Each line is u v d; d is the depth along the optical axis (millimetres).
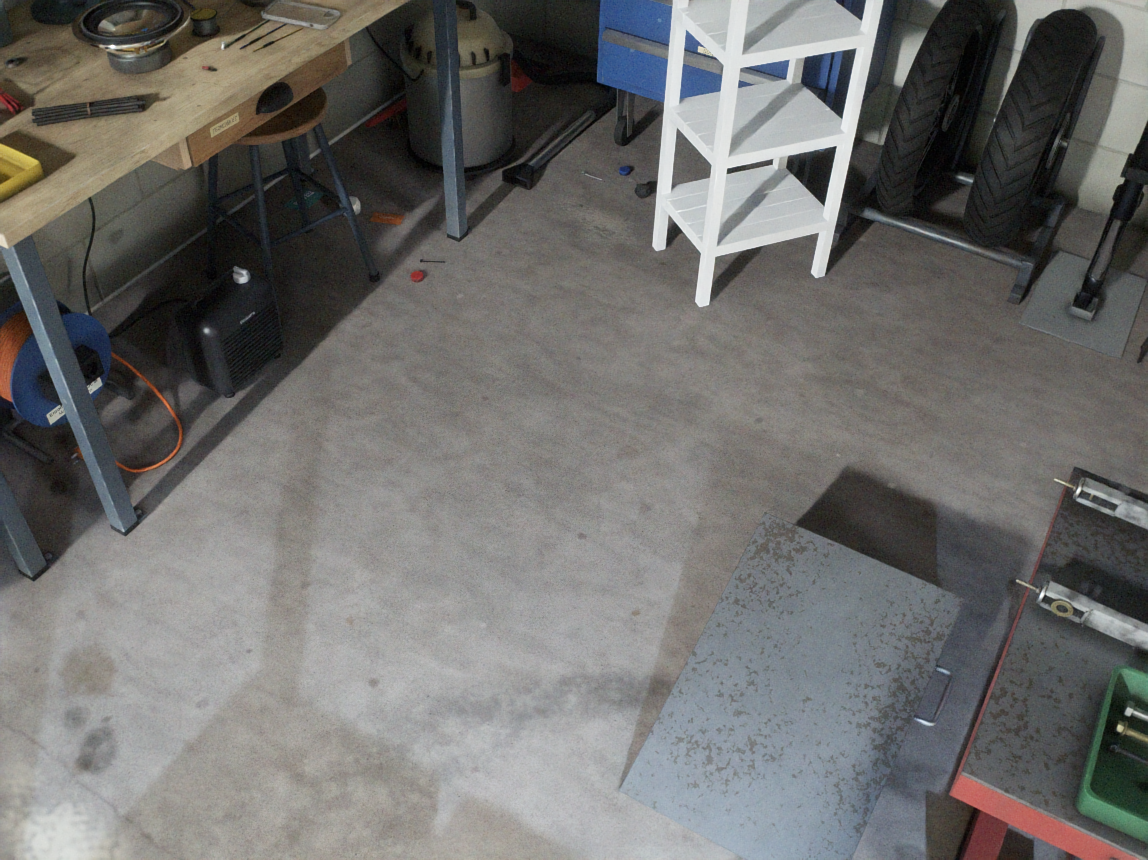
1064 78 2539
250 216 3099
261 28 2214
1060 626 1514
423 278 2915
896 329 2818
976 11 2706
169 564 2240
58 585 2195
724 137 2523
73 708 2002
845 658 1971
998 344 2787
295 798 1894
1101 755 1373
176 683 2046
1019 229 3148
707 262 2765
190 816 1865
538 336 2764
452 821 1874
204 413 2546
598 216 3134
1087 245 3103
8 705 2001
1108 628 1481
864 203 3190
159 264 2934
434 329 2774
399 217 3099
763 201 2887
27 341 2273
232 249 2989
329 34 2200
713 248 2741
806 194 2916
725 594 2058
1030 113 2545
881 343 2778
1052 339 2807
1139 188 2587
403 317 2804
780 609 2030
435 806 1892
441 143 3148
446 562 2263
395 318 2800
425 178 3252
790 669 1975
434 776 1931
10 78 2057
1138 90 2954
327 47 2205
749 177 2966
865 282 2952
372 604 2185
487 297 2868
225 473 2418
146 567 2233
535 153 3361
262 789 1904
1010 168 2604
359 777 1926
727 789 1891
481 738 1986
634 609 2192
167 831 1844
